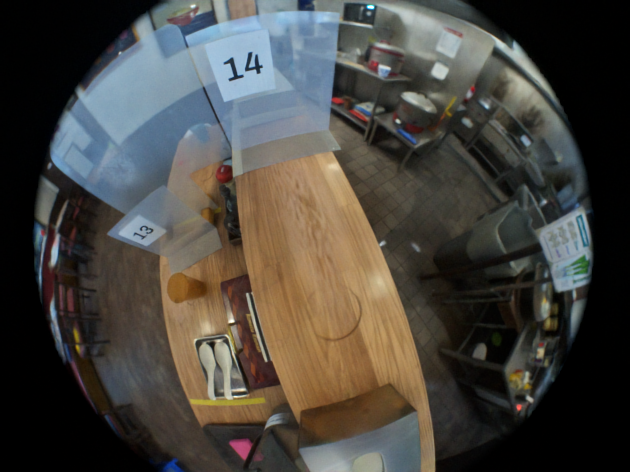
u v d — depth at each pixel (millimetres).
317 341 175
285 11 1444
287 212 233
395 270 1294
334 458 70
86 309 887
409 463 54
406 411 93
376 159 1735
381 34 856
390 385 147
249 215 231
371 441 78
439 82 946
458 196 1613
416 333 1102
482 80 1164
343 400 145
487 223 772
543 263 515
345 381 156
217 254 410
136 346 915
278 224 227
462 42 429
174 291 367
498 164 1759
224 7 334
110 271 1164
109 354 766
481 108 1384
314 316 186
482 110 1363
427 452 86
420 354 1032
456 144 2048
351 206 239
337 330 180
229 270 396
